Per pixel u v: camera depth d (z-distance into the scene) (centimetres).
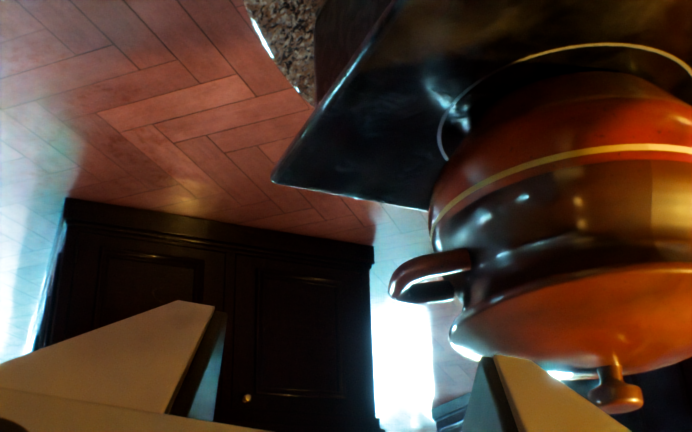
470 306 48.6
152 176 279.5
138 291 289.8
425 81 53.5
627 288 43.8
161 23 206.9
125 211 298.4
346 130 58.7
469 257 49.9
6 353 461.2
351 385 310.9
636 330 46.3
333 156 62.0
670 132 46.3
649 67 52.9
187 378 9.1
